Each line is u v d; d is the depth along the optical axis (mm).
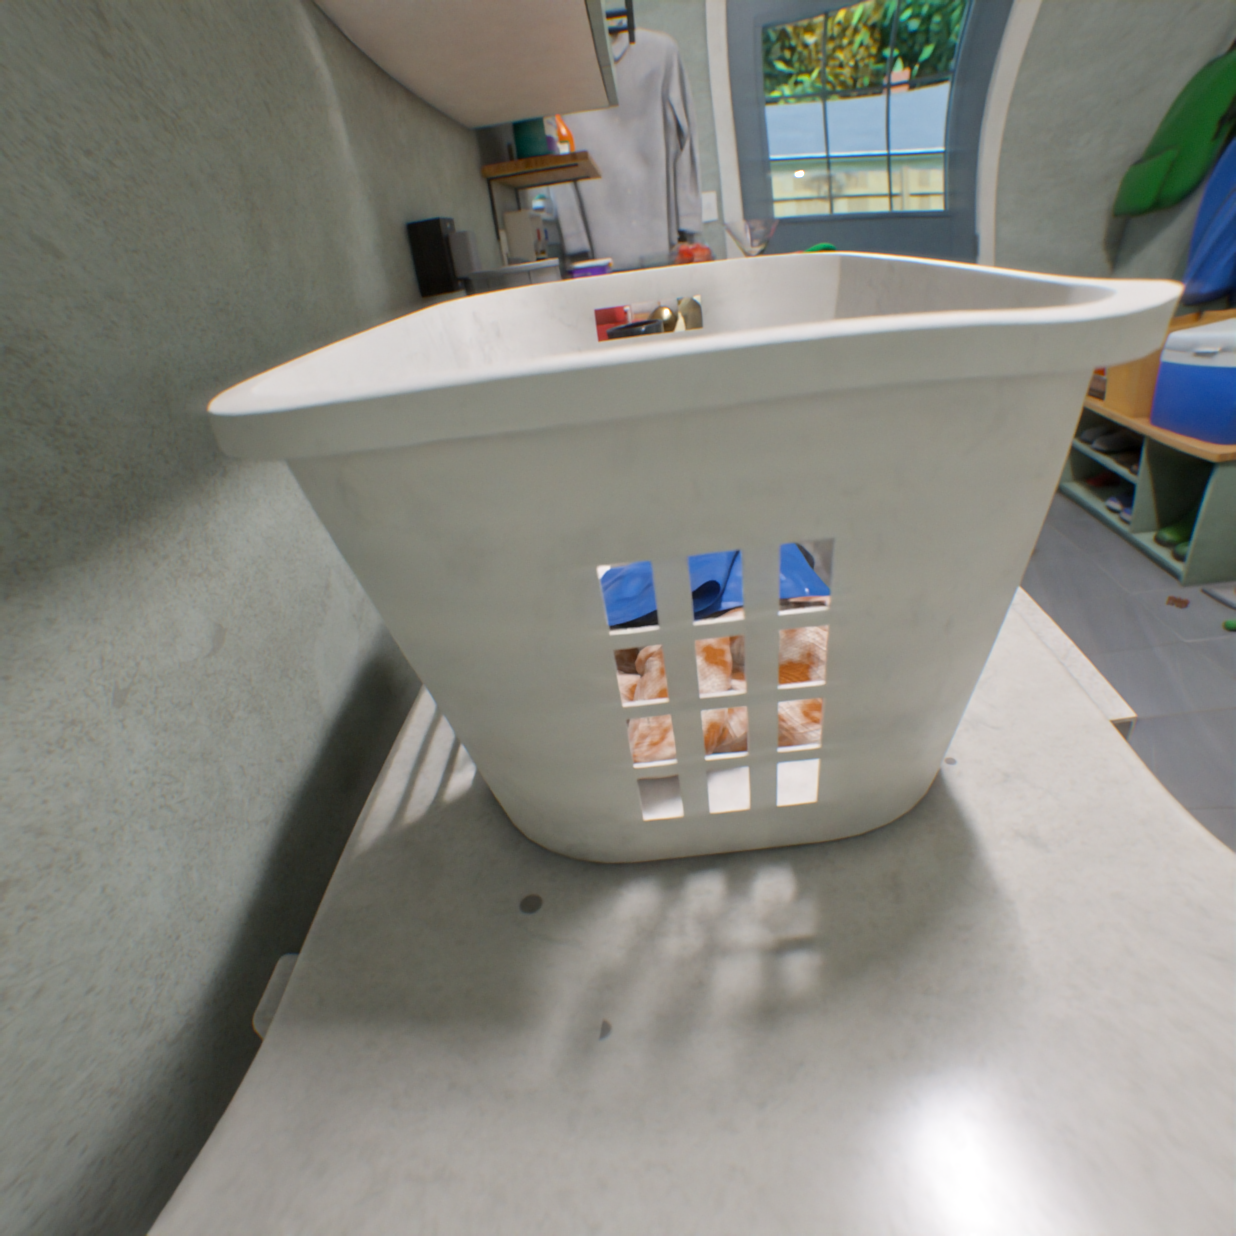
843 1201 222
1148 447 2182
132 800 377
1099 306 203
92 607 364
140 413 413
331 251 709
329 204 703
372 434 200
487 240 1459
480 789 440
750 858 366
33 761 323
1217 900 300
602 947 329
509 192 1745
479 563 249
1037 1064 249
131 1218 386
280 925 510
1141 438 2500
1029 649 497
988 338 190
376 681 743
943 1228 217
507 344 684
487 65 916
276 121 605
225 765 476
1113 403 2344
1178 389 2015
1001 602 291
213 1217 250
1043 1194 224
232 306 522
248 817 495
